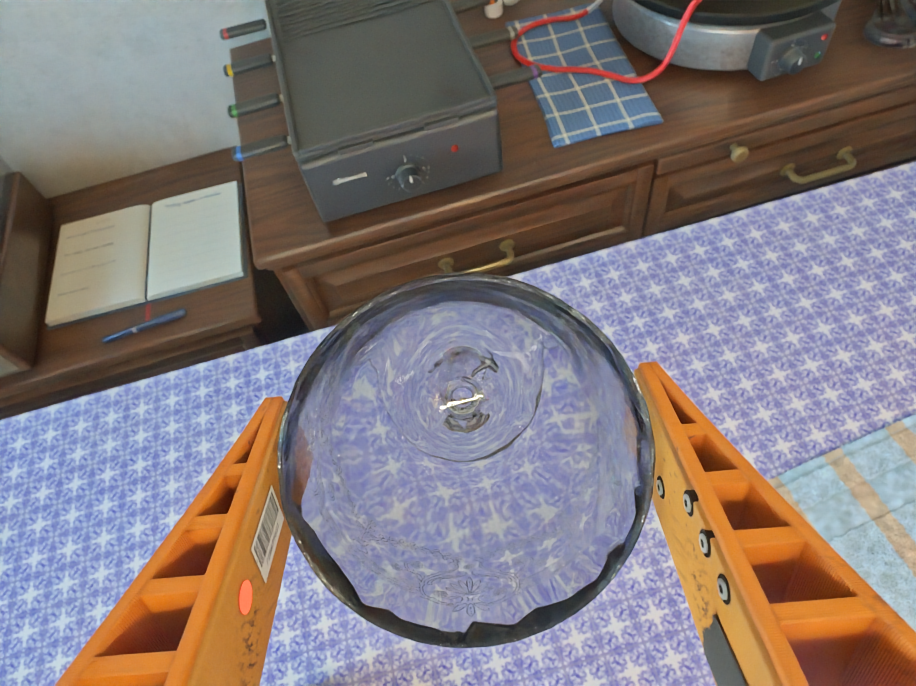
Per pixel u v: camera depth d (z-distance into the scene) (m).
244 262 1.003
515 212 0.821
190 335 0.947
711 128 0.788
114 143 1.140
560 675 0.516
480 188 0.780
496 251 0.879
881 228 0.717
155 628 0.099
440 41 0.767
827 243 0.715
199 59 1.059
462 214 0.799
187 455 0.668
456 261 0.873
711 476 0.104
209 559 0.110
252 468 0.116
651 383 0.125
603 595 0.545
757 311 0.678
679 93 0.830
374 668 0.536
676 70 0.856
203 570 0.111
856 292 0.676
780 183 0.930
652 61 0.873
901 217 0.722
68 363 0.940
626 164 0.805
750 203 0.945
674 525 0.113
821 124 0.844
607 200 0.860
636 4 0.828
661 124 0.803
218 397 0.703
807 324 0.663
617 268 0.732
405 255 0.842
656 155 0.807
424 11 0.807
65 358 0.946
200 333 0.949
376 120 0.700
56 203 1.143
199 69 1.073
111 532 0.632
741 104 0.805
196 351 0.965
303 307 0.861
